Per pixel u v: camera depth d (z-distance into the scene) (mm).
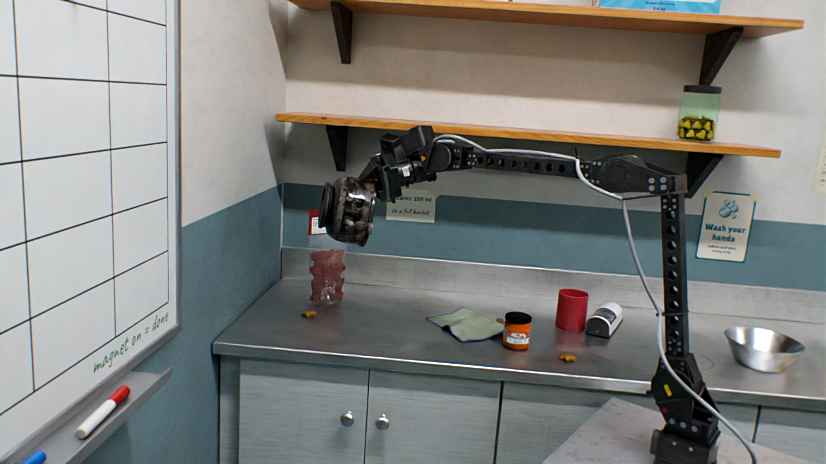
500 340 1620
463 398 1490
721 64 1744
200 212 1366
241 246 1646
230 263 1575
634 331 1757
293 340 1526
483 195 1957
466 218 1975
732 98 1855
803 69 1827
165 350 1250
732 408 1451
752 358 1530
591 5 1832
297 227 2016
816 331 1868
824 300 1928
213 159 1414
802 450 1459
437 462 1526
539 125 1906
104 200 970
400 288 2001
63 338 894
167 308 1216
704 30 1736
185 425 1378
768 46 1822
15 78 758
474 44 1875
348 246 2017
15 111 763
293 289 1915
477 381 1480
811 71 1826
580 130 1901
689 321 1877
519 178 1940
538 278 1975
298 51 1913
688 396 1121
